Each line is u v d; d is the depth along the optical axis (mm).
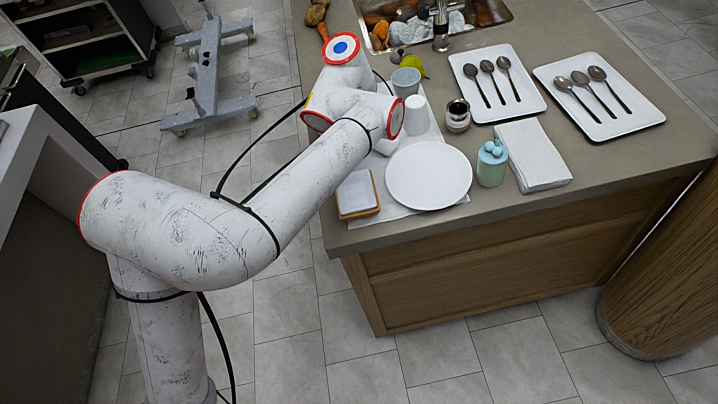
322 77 776
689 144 934
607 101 1039
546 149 956
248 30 3047
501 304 1536
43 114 1449
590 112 1022
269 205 501
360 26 1421
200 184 2340
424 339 1645
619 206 1088
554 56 1176
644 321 1280
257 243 470
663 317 1199
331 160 590
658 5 2605
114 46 3081
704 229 935
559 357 1530
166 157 2519
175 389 614
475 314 1670
